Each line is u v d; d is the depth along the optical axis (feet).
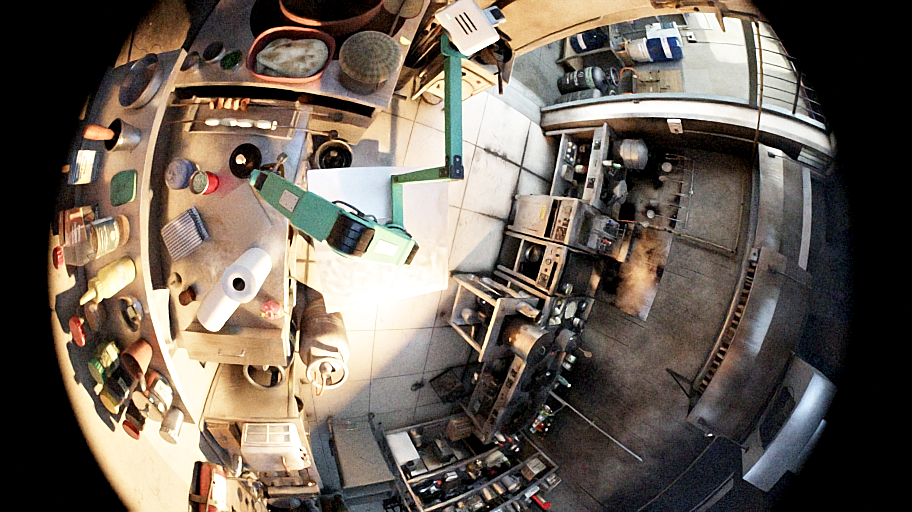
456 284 7.422
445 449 7.654
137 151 0.414
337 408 6.561
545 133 7.197
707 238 3.853
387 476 4.992
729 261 3.284
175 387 0.913
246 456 2.018
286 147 2.075
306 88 1.707
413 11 1.781
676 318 4.548
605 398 5.996
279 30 1.119
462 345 8.496
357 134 3.546
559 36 2.662
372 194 2.723
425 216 3.188
